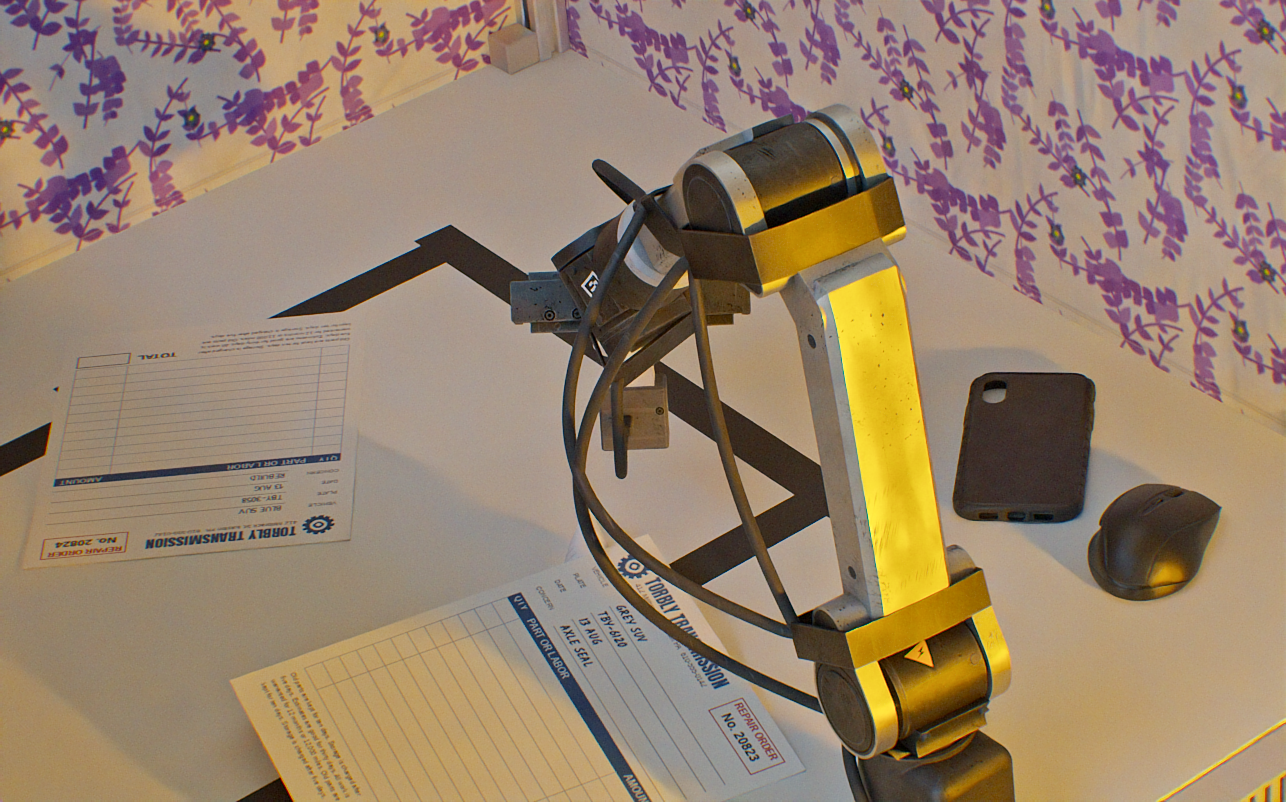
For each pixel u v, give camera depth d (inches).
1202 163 92.57
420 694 86.98
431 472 96.68
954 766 79.49
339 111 111.98
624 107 111.96
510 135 111.16
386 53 112.24
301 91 110.75
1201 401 96.17
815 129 76.39
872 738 78.62
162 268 106.57
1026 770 84.48
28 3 103.35
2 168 105.01
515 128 111.49
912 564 78.07
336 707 86.70
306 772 85.24
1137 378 97.33
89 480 97.70
